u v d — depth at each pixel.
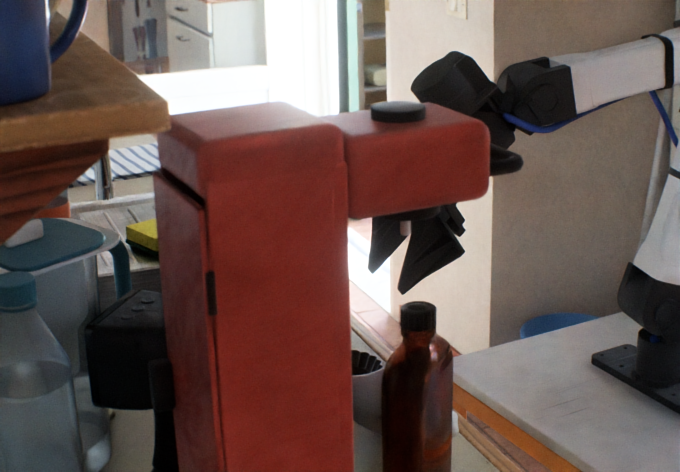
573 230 3.183
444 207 1.201
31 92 0.677
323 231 0.765
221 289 0.744
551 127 1.211
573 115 1.218
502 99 1.199
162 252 0.818
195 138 0.730
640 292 1.338
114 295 1.714
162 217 0.803
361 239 4.574
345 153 0.772
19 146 0.646
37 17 0.671
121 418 1.265
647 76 1.239
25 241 1.078
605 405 1.352
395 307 3.797
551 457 1.290
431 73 1.199
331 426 0.813
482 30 2.963
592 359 1.462
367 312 3.875
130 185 2.162
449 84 1.174
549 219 3.141
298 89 4.475
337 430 0.816
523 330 3.075
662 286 1.318
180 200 0.755
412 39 3.375
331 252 0.772
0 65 0.658
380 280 4.141
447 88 1.175
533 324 3.147
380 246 1.246
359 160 0.771
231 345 0.759
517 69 1.232
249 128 0.745
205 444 0.801
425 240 1.196
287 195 0.746
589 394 1.382
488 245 3.110
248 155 0.726
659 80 1.245
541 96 1.195
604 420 1.316
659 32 3.103
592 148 3.128
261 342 0.768
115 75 0.753
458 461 1.162
